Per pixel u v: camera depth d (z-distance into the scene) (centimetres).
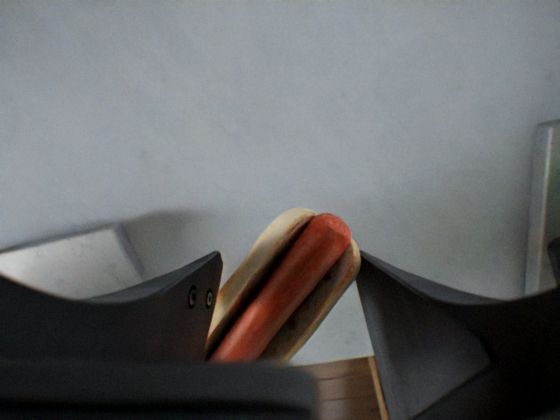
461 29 21.9
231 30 22.7
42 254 29.6
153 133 26.0
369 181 26.8
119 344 6.4
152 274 32.0
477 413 6.0
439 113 24.3
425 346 7.8
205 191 28.0
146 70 24.1
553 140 23.0
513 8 21.3
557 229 25.9
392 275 10.0
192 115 25.3
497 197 26.8
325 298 13.3
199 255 30.8
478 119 24.3
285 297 12.7
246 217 28.8
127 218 29.5
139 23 22.8
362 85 23.7
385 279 10.5
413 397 8.7
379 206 27.7
